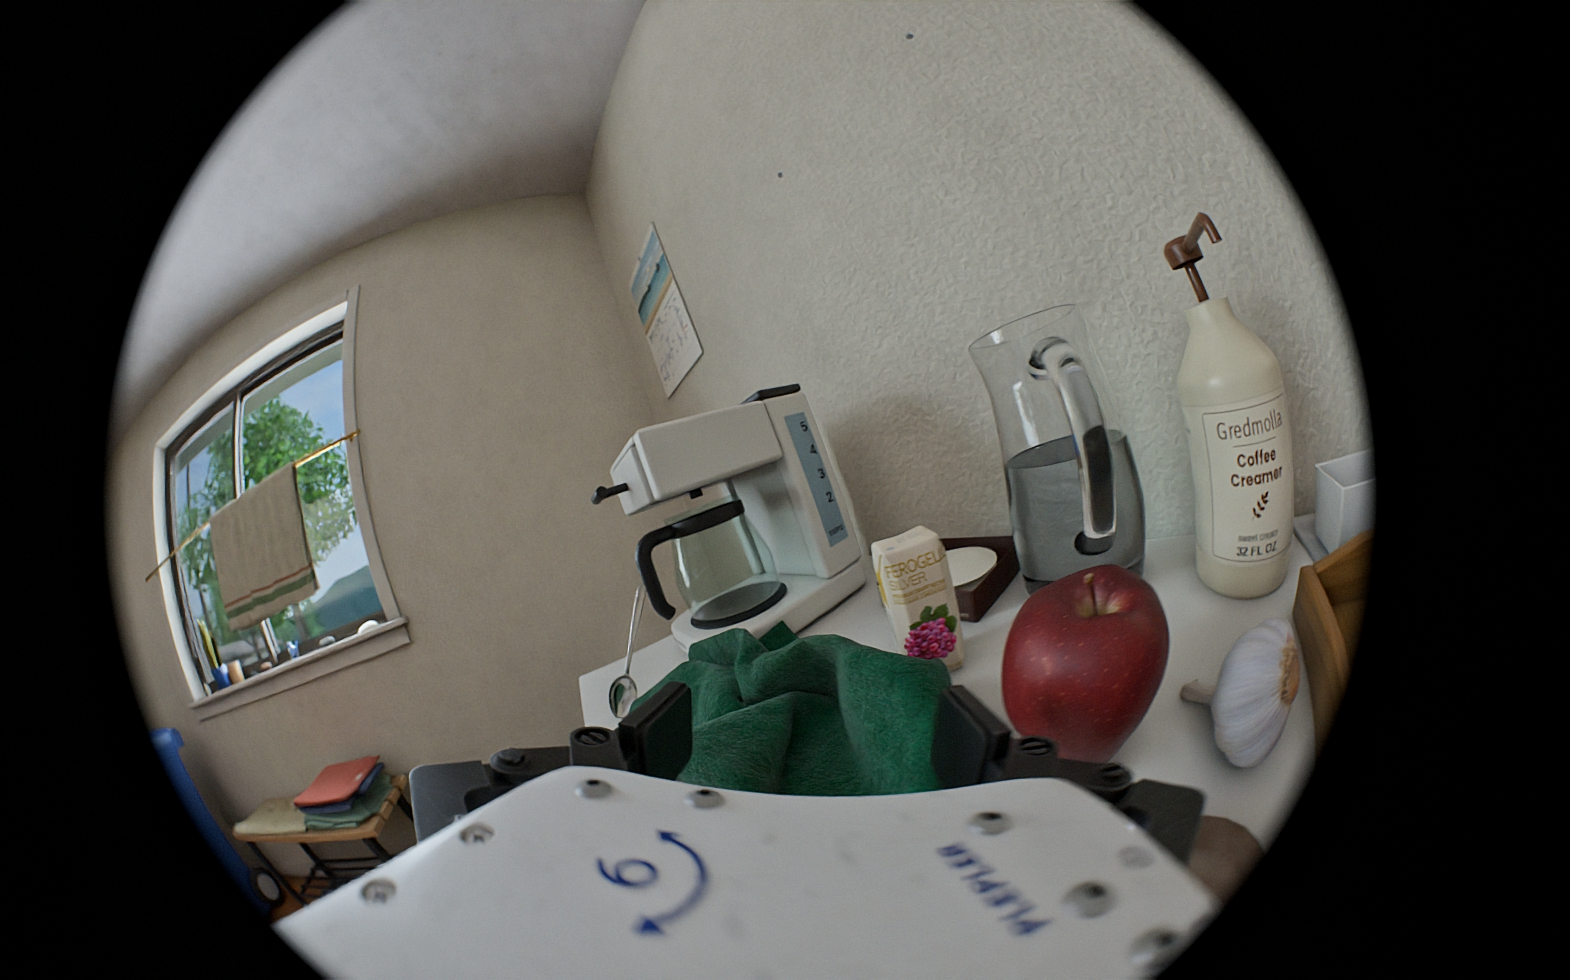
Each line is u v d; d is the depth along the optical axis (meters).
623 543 1.077
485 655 0.831
